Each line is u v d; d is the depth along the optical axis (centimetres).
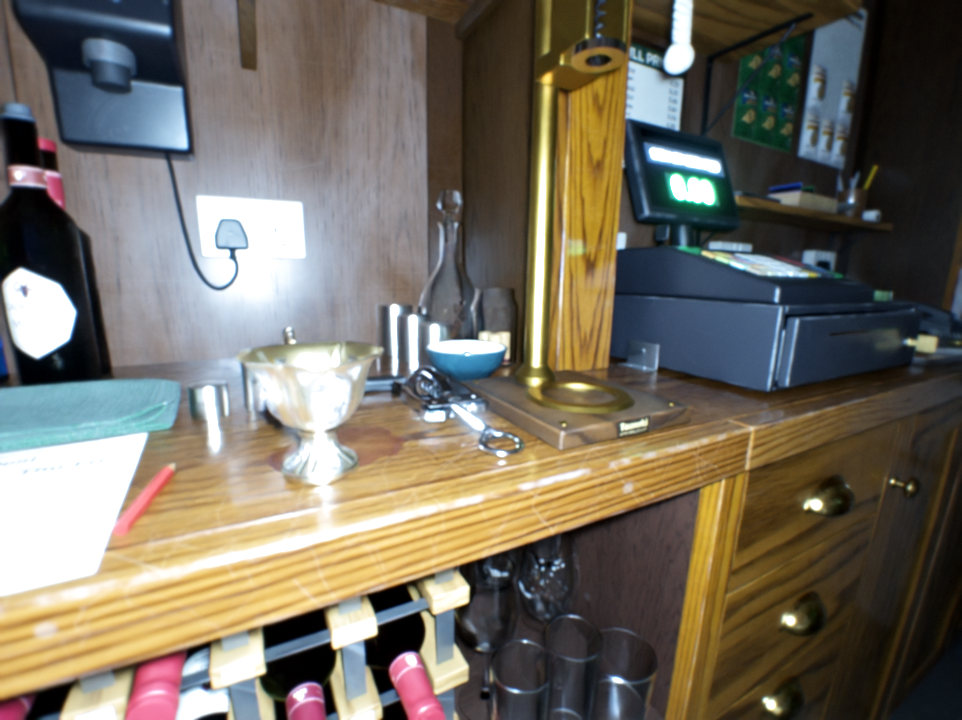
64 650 19.0
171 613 20.8
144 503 25.3
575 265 61.2
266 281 72.1
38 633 18.4
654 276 67.2
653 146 71.4
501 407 43.1
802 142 131.3
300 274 74.4
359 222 77.1
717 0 84.0
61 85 51.5
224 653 35.8
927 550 86.3
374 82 73.5
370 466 32.2
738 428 41.4
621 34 37.8
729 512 45.5
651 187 69.5
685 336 61.7
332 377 26.9
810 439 47.7
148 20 47.5
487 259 78.9
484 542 29.0
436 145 80.4
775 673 61.5
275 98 67.4
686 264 62.1
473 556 28.8
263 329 73.4
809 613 58.0
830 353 54.9
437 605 43.2
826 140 135.0
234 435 37.9
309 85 69.2
